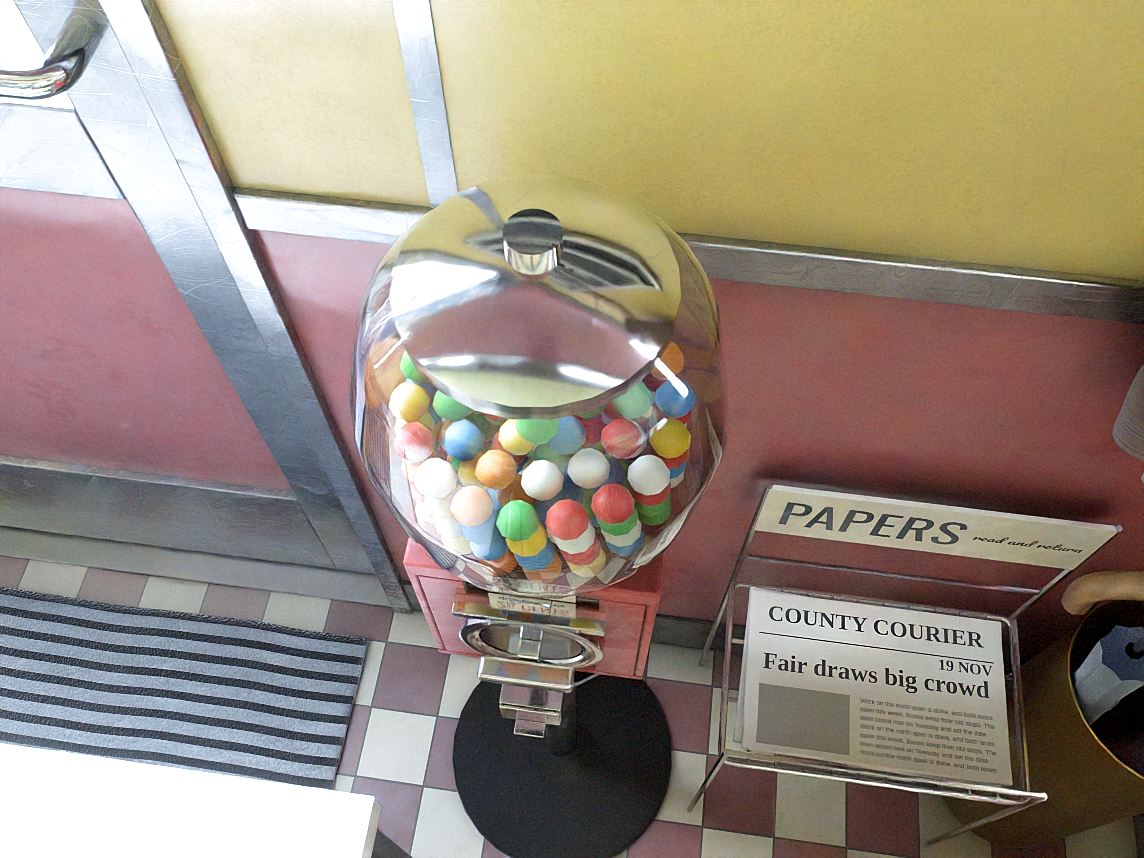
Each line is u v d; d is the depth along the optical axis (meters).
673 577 1.302
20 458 1.391
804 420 0.918
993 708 1.114
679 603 1.384
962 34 0.546
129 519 1.513
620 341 0.466
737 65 0.585
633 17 0.566
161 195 0.827
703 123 0.626
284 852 0.651
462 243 0.483
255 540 1.516
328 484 1.295
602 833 1.383
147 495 1.417
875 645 1.149
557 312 0.463
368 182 0.718
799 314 0.782
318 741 1.453
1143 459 0.767
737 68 0.586
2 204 0.888
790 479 1.022
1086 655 1.245
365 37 0.604
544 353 0.458
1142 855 1.372
